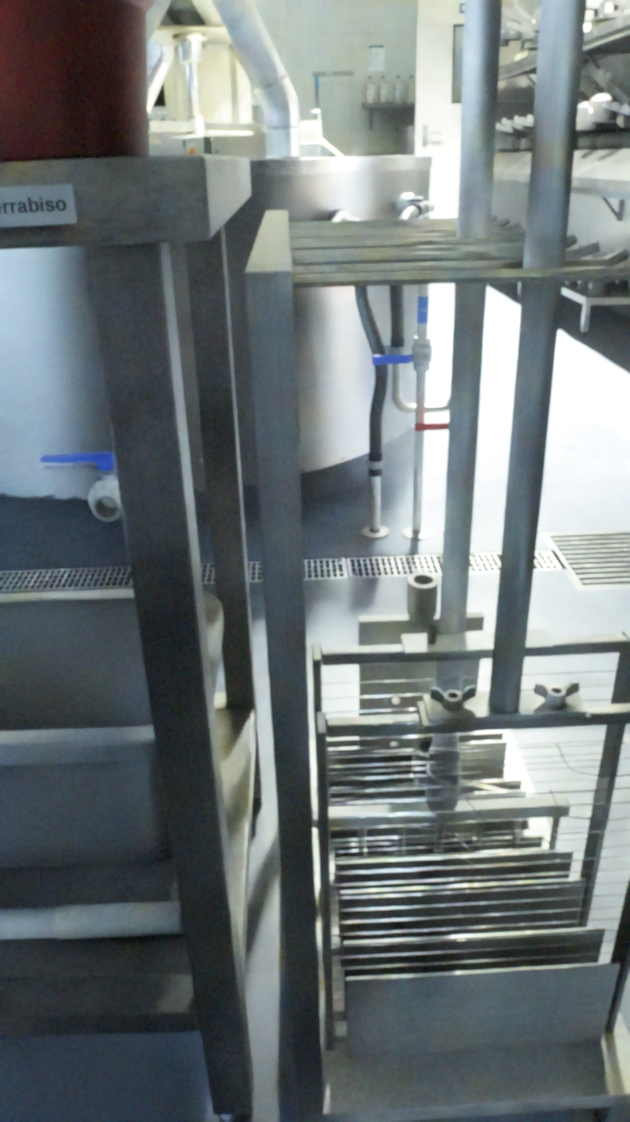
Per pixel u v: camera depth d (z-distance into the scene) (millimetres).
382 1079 763
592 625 1656
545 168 448
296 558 479
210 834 614
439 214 6259
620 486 2333
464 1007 754
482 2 575
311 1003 661
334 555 1980
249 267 421
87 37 402
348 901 826
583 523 2109
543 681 1487
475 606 1740
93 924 763
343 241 639
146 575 514
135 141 448
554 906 840
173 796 596
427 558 1962
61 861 857
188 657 542
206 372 908
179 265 1761
